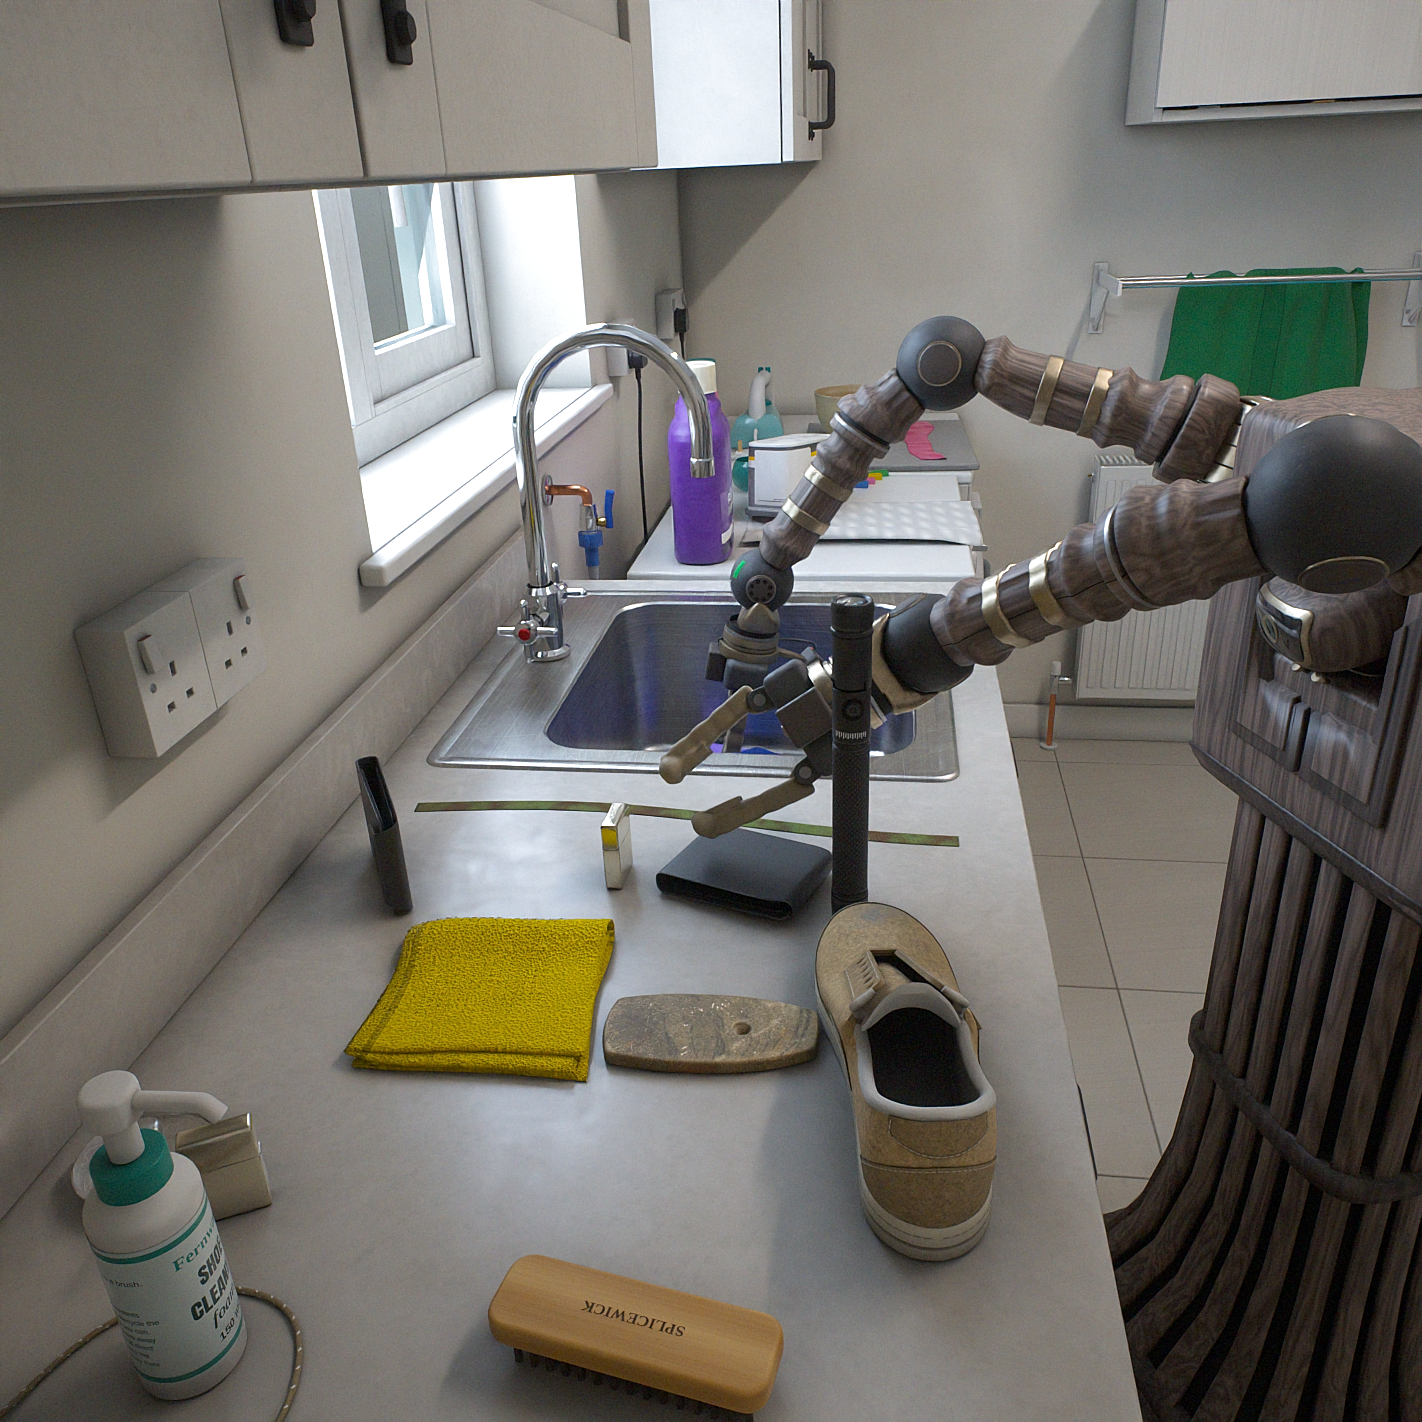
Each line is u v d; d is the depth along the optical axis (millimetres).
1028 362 1163
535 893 906
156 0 259
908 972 768
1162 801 2771
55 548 696
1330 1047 1044
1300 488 611
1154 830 2656
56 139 229
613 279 2067
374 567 1089
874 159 2583
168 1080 733
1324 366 2546
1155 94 2195
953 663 844
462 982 794
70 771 713
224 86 286
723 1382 503
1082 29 2426
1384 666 961
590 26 627
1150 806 2752
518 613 1485
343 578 1066
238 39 291
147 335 778
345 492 1066
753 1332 524
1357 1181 1061
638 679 1522
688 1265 593
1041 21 2430
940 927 843
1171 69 2158
